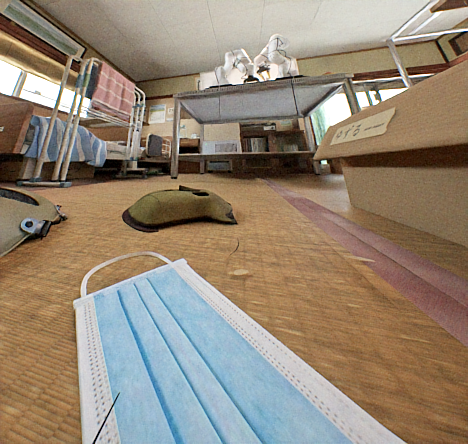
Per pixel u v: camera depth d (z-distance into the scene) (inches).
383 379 2.54
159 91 130.08
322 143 15.25
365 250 6.38
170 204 10.19
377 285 4.55
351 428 2.06
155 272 5.04
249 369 2.66
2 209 7.07
